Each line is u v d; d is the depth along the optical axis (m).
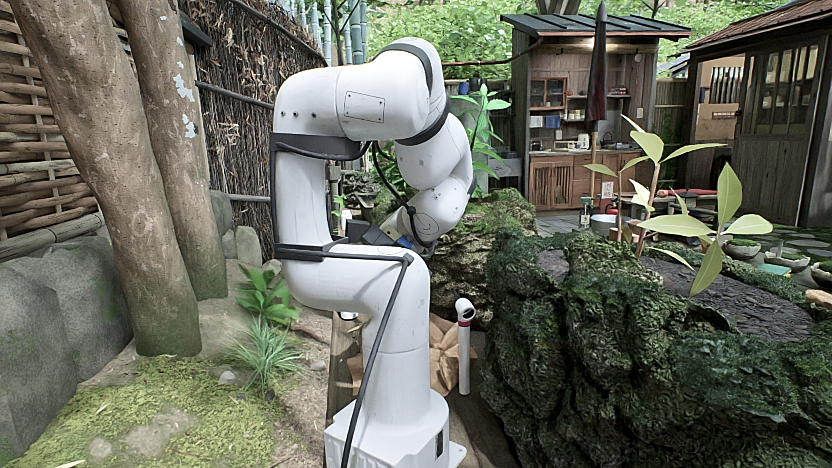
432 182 0.602
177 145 1.712
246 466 1.213
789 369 0.325
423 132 0.543
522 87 5.445
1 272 1.026
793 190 4.779
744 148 5.333
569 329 0.399
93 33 1.011
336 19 4.781
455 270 0.890
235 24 3.048
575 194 5.719
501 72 15.857
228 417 1.313
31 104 1.409
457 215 0.654
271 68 3.322
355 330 0.947
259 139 3.295
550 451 0.448
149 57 1.590
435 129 0.549
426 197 0.645
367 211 1.879
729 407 0.307
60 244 1.345
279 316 1.985
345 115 0.452
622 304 0.361
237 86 3.106
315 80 0.458
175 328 1.417
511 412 0.536
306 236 0.498
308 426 1.471
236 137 3.159
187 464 1.141
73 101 1.055
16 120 1.325
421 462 0.477
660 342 0.348
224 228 2.814
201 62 2.870
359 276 0.474
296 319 2.163
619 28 4.907
